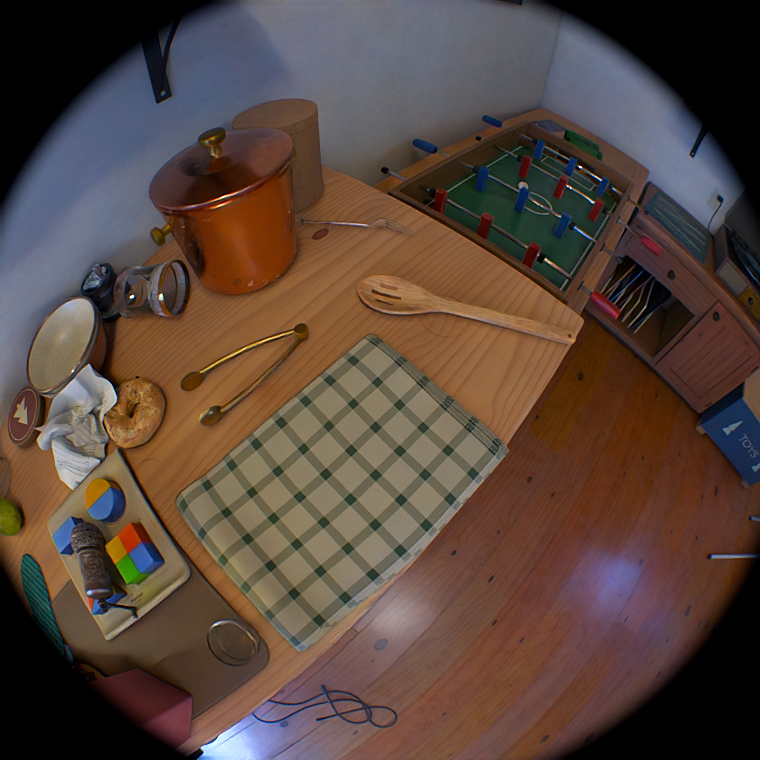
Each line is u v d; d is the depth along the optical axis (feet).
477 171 2.565
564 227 2.383
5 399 1.256
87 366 1.212
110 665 0.848
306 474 1.263
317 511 1.209
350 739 2.816
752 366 3.036
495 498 4.190
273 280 1.613
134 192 1.388
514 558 3.873
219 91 1.329
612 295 4.832
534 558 3.864
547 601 3.616
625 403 4.749
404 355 1.490
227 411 1.371
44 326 1.263
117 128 1.048
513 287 1.665
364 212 1.858
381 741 2.811
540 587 3.701
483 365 1.481
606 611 3.481
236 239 1.283
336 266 1.683
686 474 4.246
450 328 1.551
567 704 2.905
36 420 1.222
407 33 1.789
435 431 1.336
